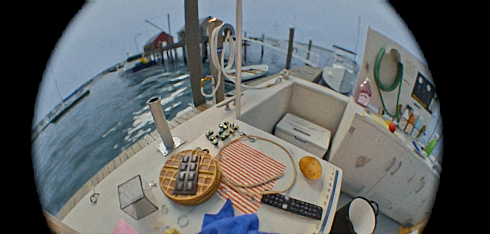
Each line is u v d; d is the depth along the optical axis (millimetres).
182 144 581
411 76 372
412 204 450
